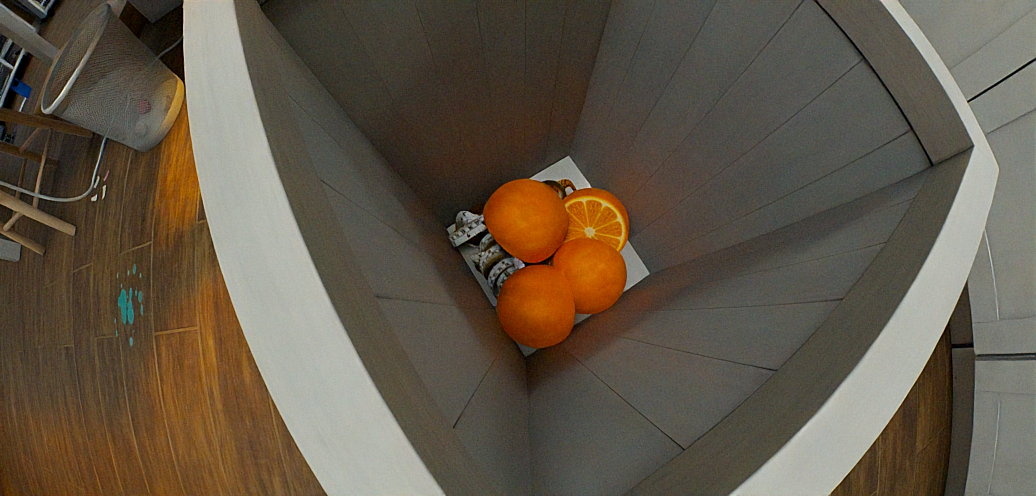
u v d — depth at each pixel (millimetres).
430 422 69
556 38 251
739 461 60
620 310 360
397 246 144
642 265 498
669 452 82
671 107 258
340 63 163
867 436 53
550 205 379
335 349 58
